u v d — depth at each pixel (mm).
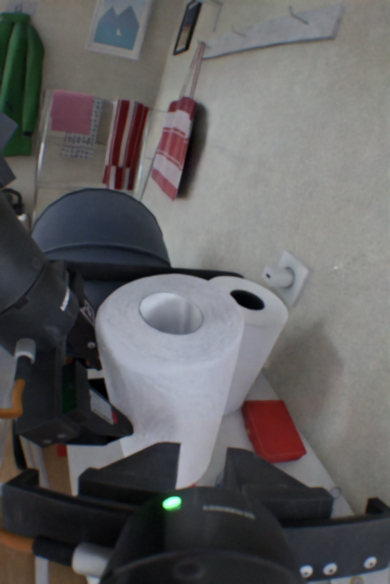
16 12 1015
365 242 441
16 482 90
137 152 1290
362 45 408
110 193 778
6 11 1026
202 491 83
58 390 145
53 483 996
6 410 117
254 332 416
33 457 696
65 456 1015
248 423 481
